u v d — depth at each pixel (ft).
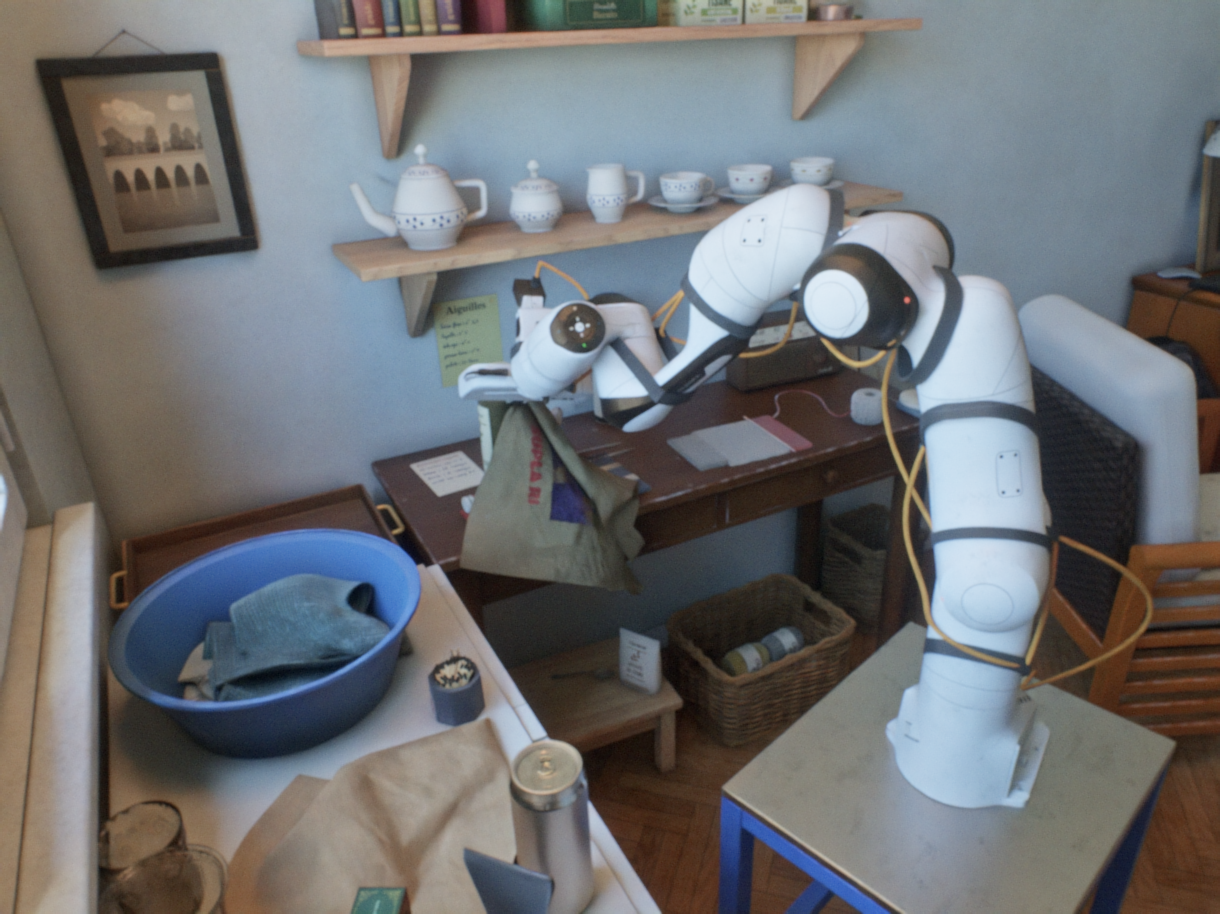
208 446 5.166
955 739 3.442
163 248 4.610
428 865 2.741
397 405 5.619
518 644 6.839
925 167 6.920
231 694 3.193
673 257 6.157
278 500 5.491
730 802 3.642
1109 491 5.235
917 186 6.956
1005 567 2.860
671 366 3.622
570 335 3.629
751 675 6.260
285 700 2.952
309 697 3.000
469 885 2.671
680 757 6.446
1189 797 5.978
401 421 5.673
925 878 3.232
